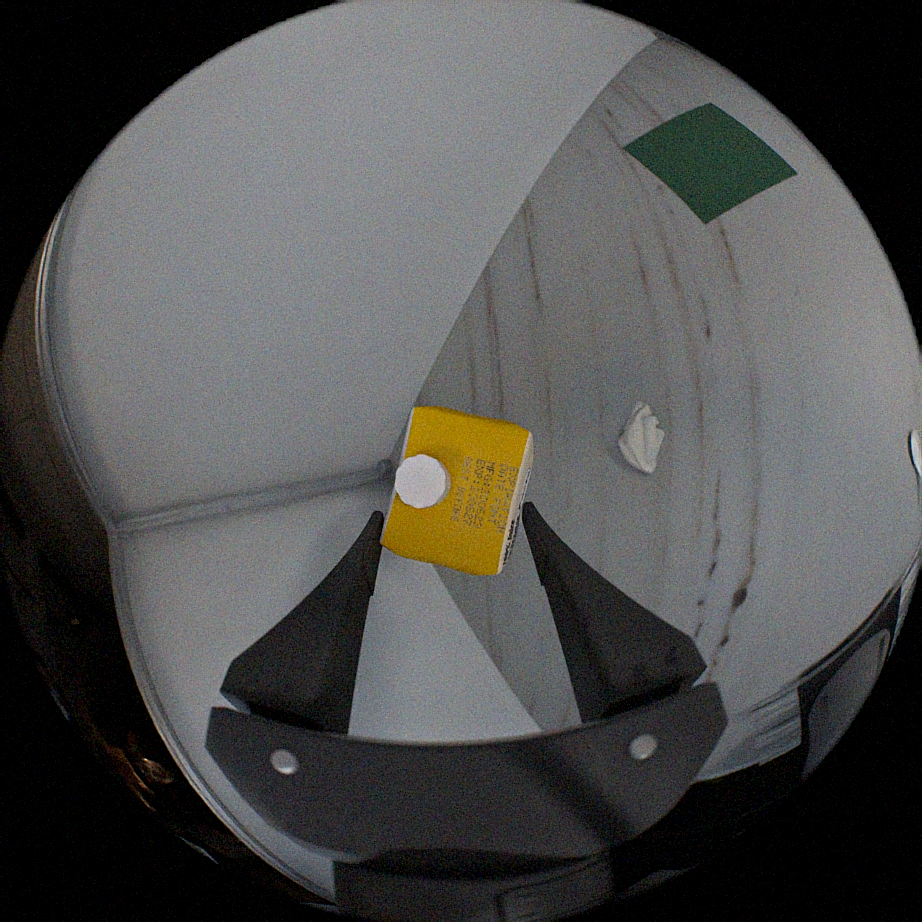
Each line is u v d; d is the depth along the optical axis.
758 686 0.273
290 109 0.183
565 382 0.551
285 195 0.314
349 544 0.876
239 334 0.458
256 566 0.703
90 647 0.748
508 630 0.750
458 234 0.535
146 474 0.503
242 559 0.694
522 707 0.740
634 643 0.070
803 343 0.227
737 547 0.350
